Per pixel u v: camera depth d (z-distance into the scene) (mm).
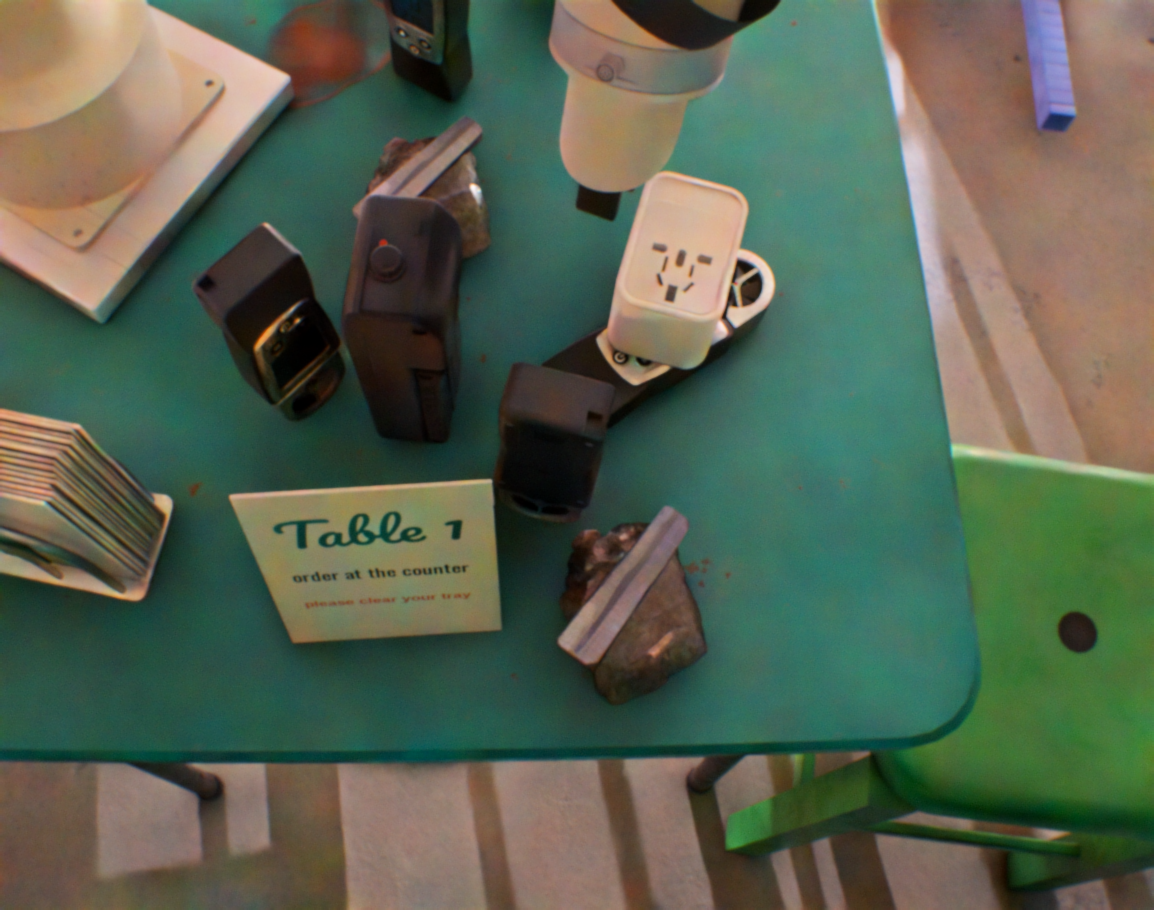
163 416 567
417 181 575
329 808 1186
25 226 582
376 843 1175
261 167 621
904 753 786
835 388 586
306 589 486
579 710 524
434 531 454
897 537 559
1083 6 1618
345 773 1199
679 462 568
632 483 564
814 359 591
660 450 570
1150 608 830
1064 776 782
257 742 513
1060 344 1413
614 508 559
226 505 552
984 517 850
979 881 1181
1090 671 813
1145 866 920
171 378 575
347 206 614
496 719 521
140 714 515
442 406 522
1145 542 848
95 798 1178
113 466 475
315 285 596
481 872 1169
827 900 1170
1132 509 855
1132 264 1460
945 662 537
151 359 578
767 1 438
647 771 1212
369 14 662
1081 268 1454
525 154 630
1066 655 817
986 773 781
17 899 1138
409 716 520
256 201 613
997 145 1518
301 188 617
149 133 574
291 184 618
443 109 639
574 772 1209
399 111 637
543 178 624
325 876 1161
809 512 562
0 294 588
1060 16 1495
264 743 513
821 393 585
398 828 1182
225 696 519
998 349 1407
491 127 635
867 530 559
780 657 536
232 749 511
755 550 554
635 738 520
